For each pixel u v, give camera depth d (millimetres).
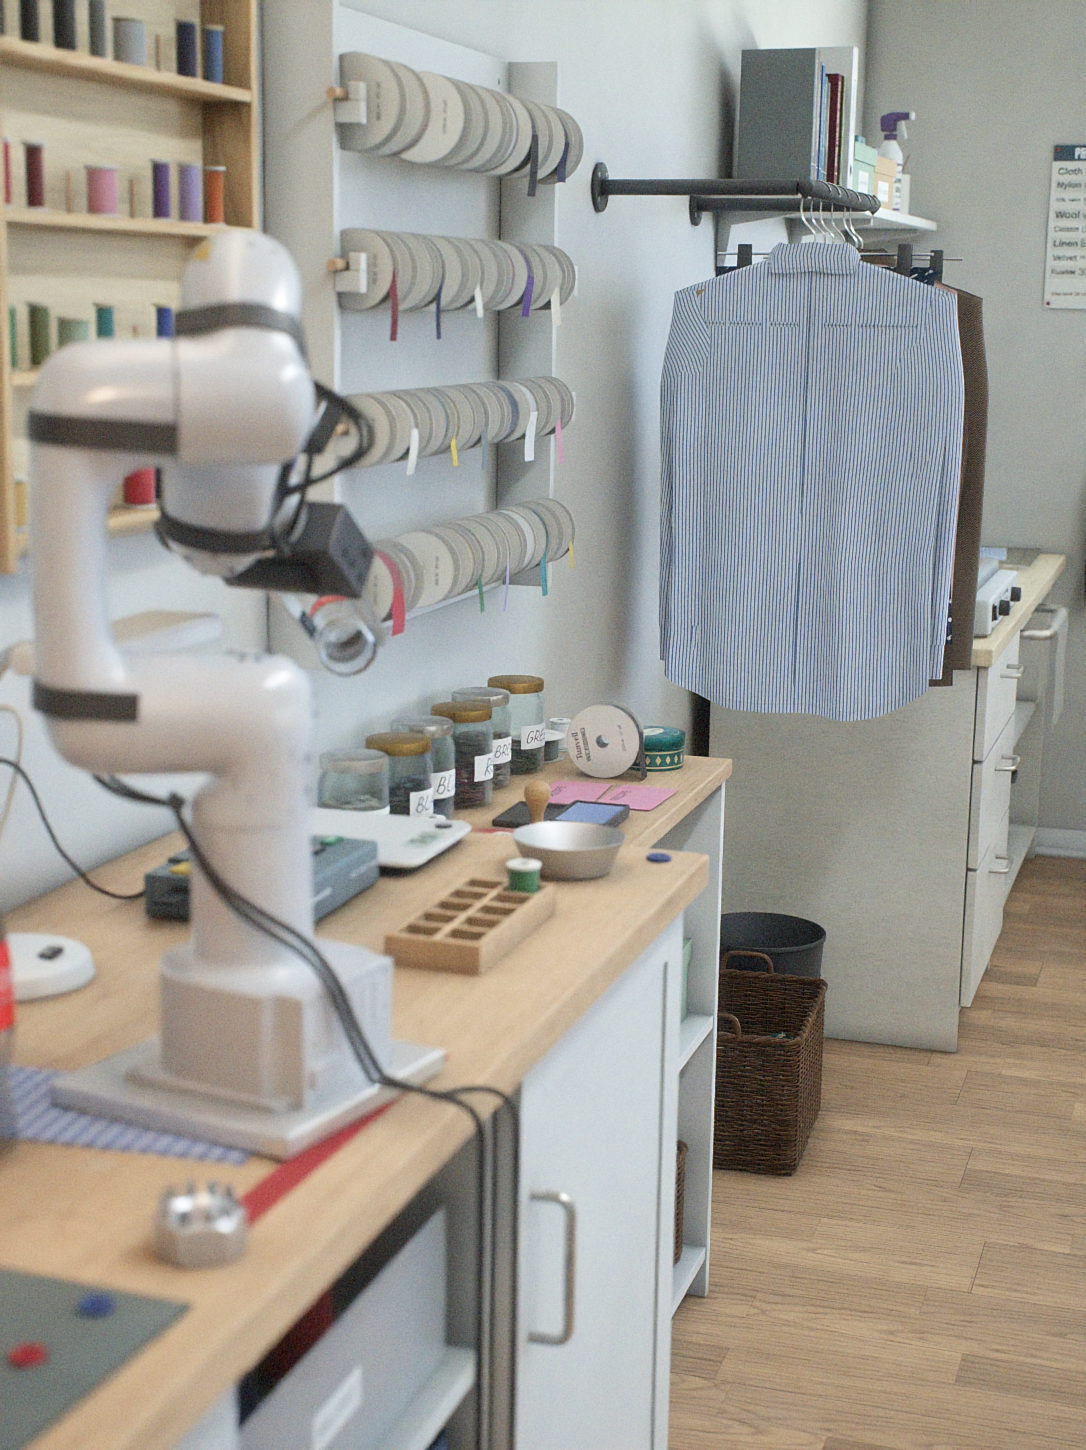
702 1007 3118
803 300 3445
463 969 1742
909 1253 3358
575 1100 1832
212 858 1417
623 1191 2012
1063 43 5439
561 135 2803
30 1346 1109
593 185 3398
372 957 1473
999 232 5566
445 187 2797
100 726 1377
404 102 2288
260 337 1373
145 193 2033
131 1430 1042
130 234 2012
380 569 2364
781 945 4222
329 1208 1294
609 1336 2002
